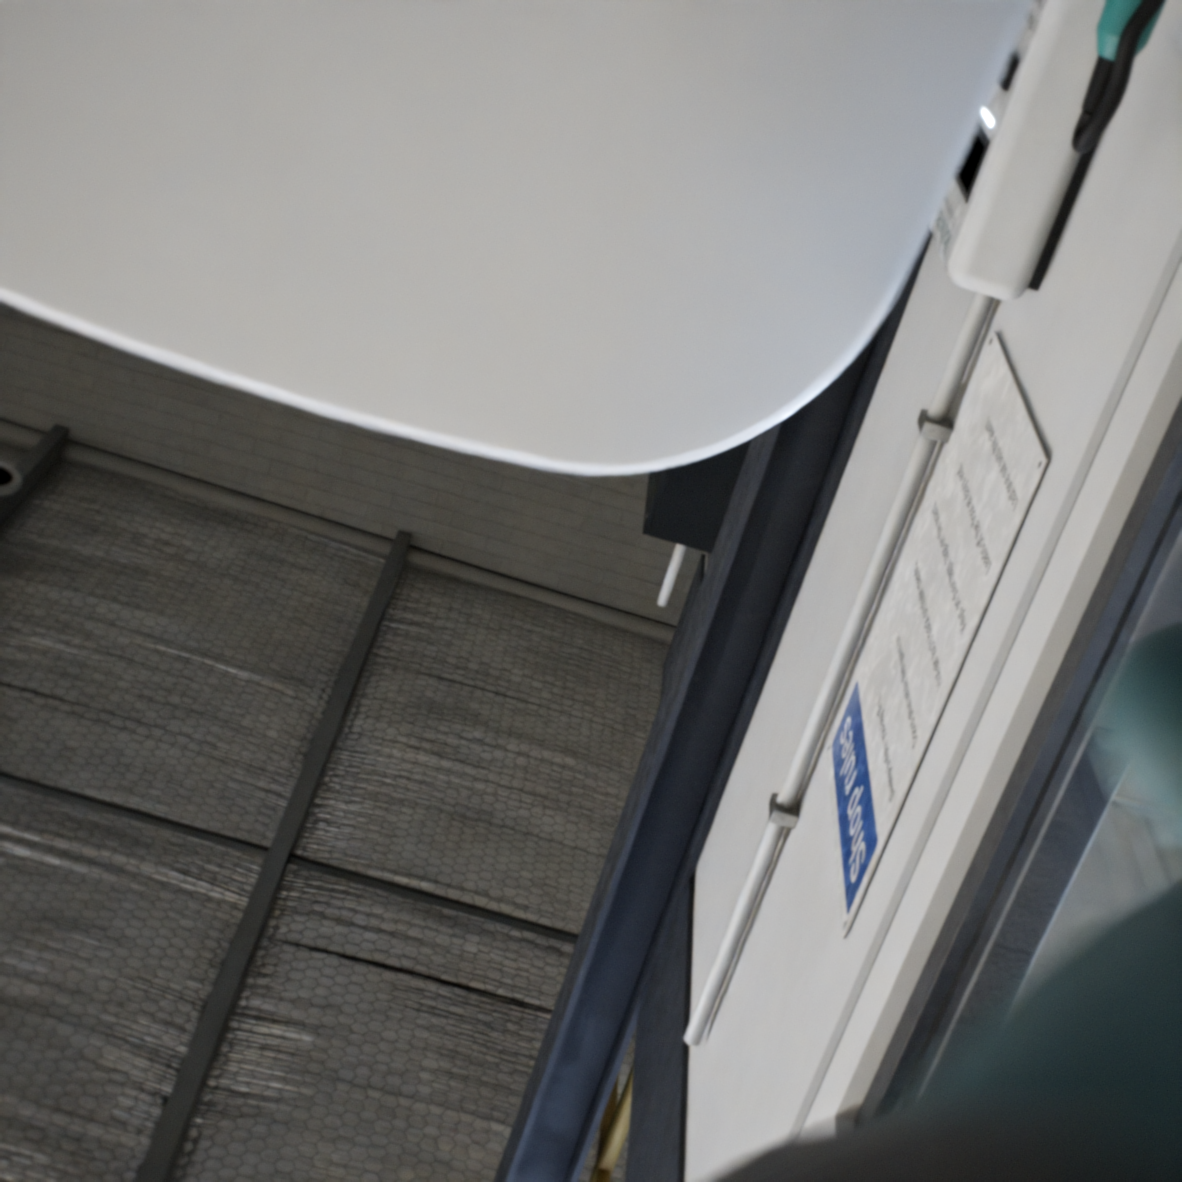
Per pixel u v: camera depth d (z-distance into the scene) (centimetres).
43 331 931.4
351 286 30.5
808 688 274.9
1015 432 198.5
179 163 30.1
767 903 259.6
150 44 29.4
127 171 30.3
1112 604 163.0
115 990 632.0
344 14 28.8
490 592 978.9
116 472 956.3
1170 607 163.1
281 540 952.4
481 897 738.2
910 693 211.1
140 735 763.6
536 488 966.3
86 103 30.0
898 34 28.5
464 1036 668.5
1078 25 193.9
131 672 798.8
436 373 30.9
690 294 30.0
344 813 765.3
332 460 960.4
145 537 907.9
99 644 808.7
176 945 663.2
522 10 28.3
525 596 985.4
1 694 757.1
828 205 29.6
